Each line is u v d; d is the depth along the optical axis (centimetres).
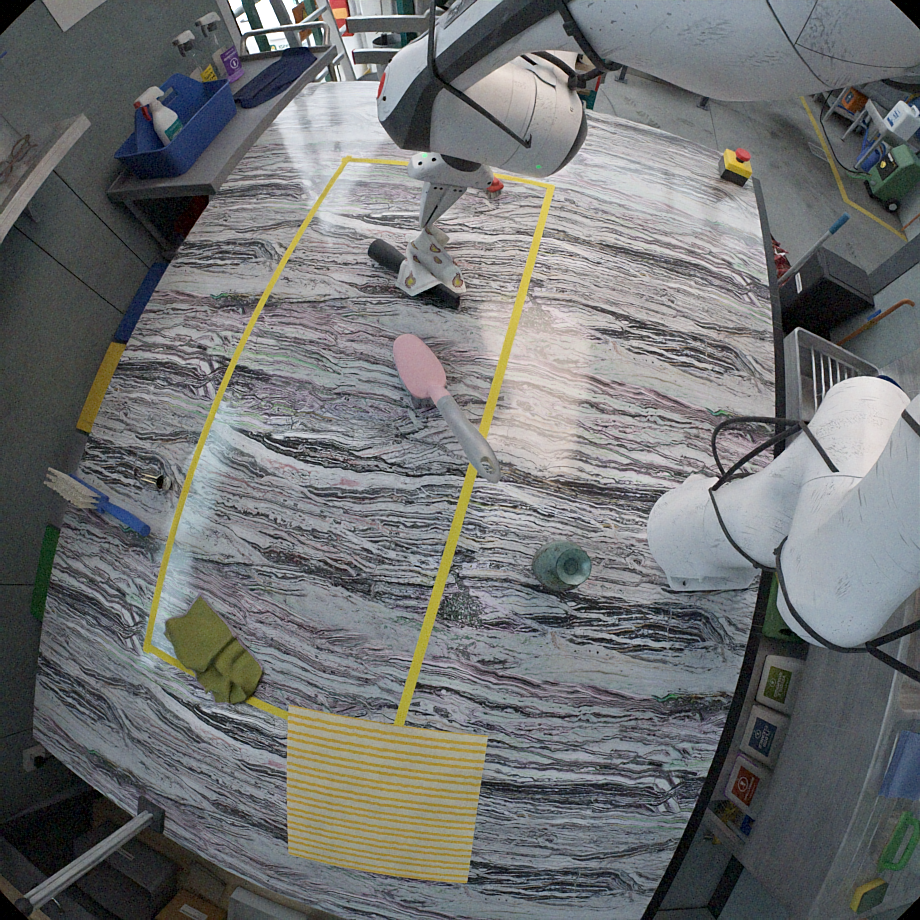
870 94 177.0
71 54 50.6
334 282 69.8
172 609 57.3
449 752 52.7
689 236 72.4
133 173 82.7
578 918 44.4
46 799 80.1
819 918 39.9
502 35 14.7
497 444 62.8
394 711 54.3
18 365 76.4
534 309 68.0
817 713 70.7
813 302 141.0
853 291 123.5
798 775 66.9
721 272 70.4
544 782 51.3
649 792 50.2
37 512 91.9
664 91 217.3
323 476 62.0
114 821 98.8
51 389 90.3
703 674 54.4
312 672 55.5
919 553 16.5
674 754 51.5
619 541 59.4
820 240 107.6
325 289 69.5
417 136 25.9
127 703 53.2
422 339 66.8
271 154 79.9
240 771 51.4
